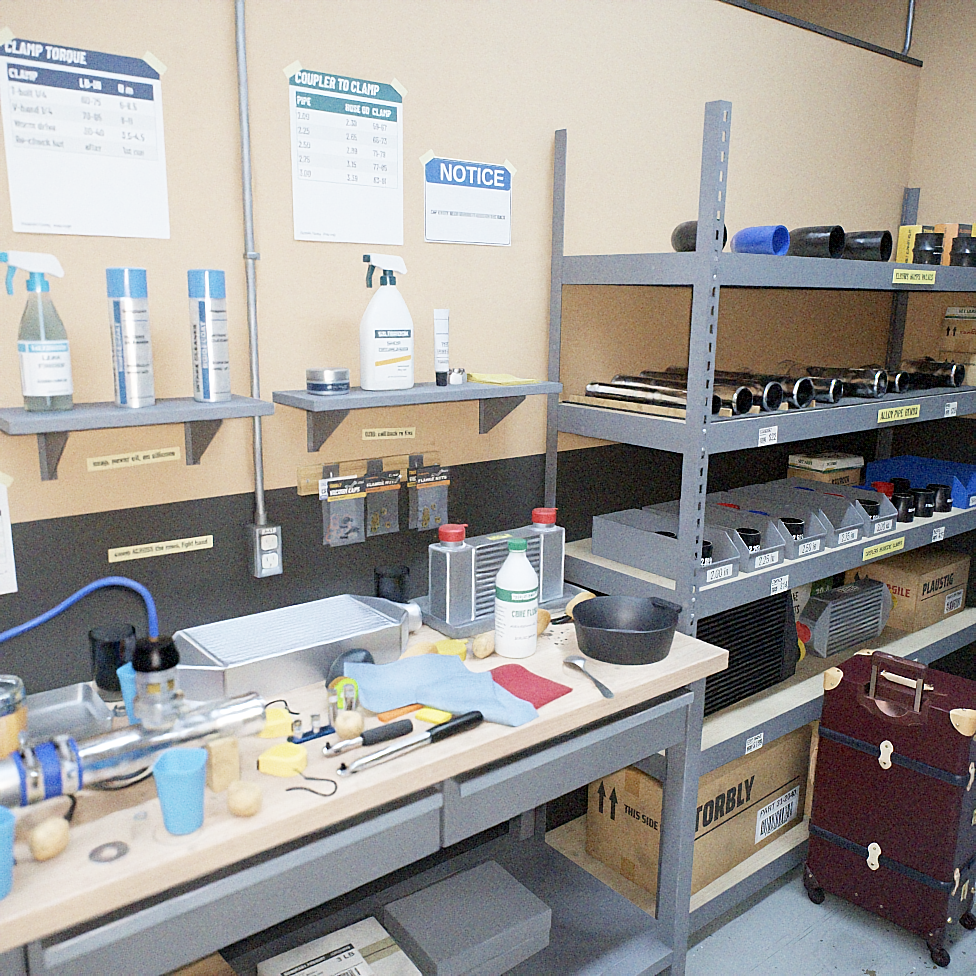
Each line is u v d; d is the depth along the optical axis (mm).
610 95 2268
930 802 2201
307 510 1942
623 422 2107
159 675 1265
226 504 1824
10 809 1279
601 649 1813
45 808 1285
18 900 1092
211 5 1635
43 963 1125
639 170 2378
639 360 2507
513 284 2183
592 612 1971
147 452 1705
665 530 2317
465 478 2197
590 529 2505
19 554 1598
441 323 1957
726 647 2350
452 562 1965
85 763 1221
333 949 1791
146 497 1721
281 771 1371
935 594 3000
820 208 2911
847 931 2378
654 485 2642
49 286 1463
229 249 1735
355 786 1353
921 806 2218
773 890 2538
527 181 2154
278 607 1940
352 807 1345
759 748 2462
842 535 2429
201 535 1803
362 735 1466
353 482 1863
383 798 1380
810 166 2838
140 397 1560
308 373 1785
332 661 1721
